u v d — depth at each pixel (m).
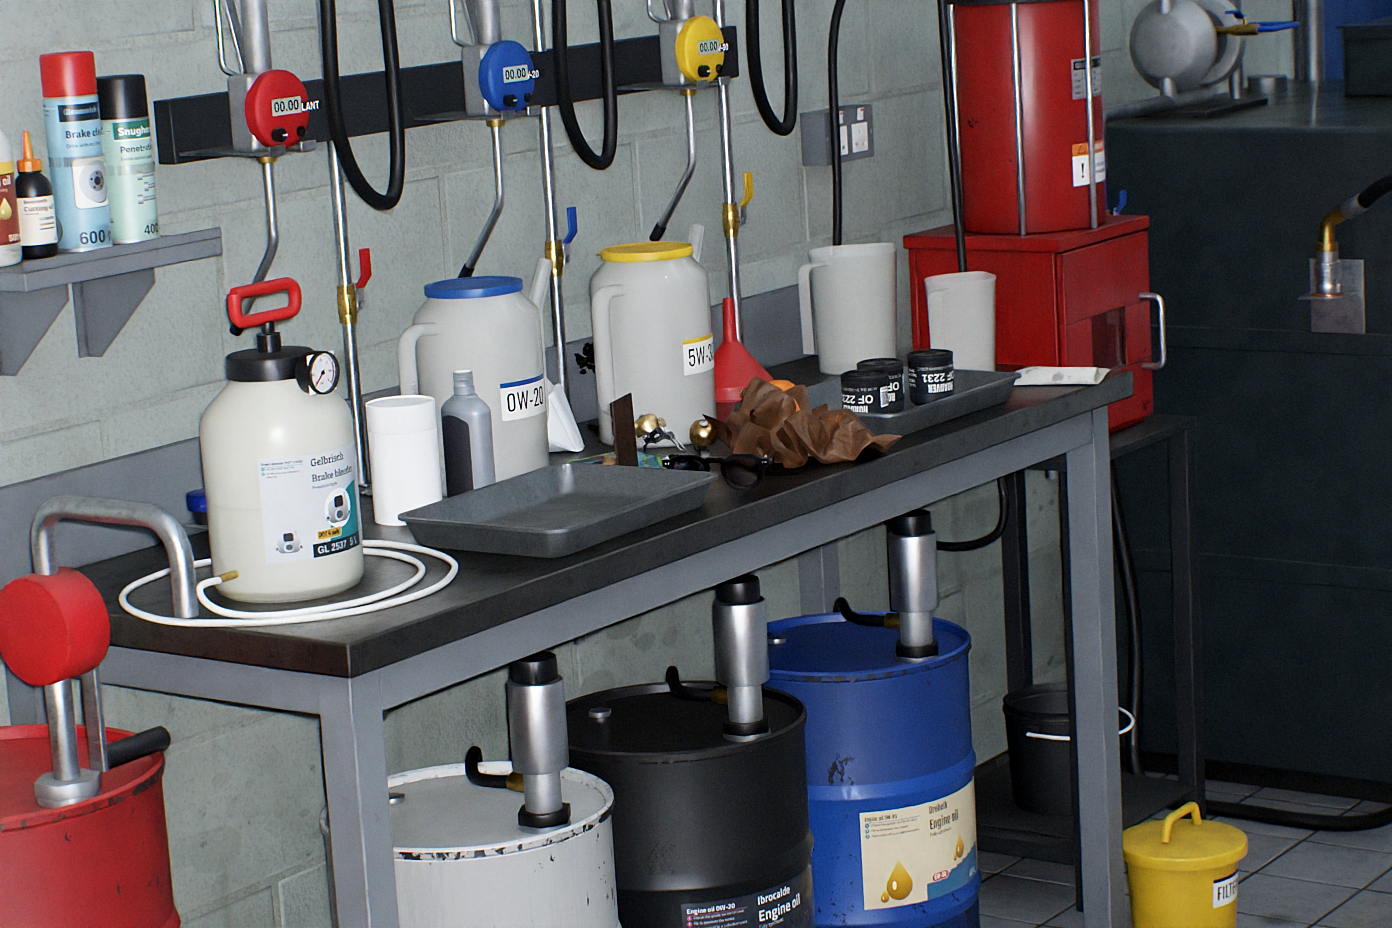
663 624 4.846
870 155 5.158
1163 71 5.765
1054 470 5.042
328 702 3.413
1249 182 5.488
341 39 4.163
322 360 3.531
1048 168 5.080
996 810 5.369
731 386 4.691
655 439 4.332
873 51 5.233
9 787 3.324
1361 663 5.538
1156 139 5.579
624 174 4.692
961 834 4.673
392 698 3.450
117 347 3.867
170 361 3.943
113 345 3.861
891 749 4.568
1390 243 5.355
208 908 4.064
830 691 4.546
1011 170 5.086
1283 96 6.055
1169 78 5.765
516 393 4.069
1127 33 5.956
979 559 5.627
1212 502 5.651
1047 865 5.424
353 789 3.416
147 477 3.886
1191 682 5.406
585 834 3.911
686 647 4.901
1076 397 4.619
